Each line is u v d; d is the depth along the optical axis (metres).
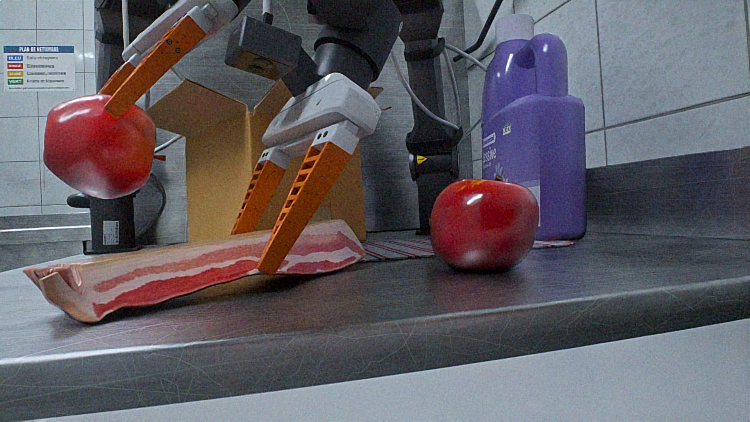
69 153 0.303
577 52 0.660
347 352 0.194
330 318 0.209
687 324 0.237
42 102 2.032
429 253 0.448
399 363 0.199
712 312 0.242
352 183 0.603
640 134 0.558
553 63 0.510
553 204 0.505
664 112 0.523
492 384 0.148
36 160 2.023
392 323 0.199
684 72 0.494
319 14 0.337
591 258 0.366
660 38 0.521
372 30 0.344
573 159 0.507
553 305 0.218
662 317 0.233
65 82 2.055
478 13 0.938
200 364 0.179
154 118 0.602
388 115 0.956
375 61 0.349
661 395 0.130
